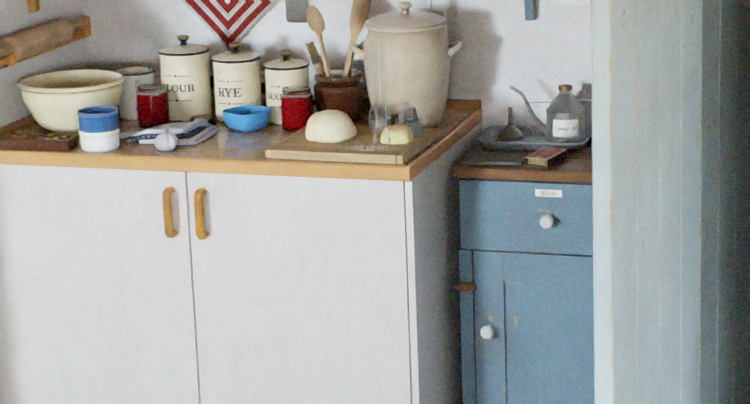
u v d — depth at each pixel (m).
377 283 4.140
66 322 4.412
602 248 2.019
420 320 4.164
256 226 4.198
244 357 4.289
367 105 4.665
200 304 4.291
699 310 2.415
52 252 4.378
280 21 4.703
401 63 4.322
